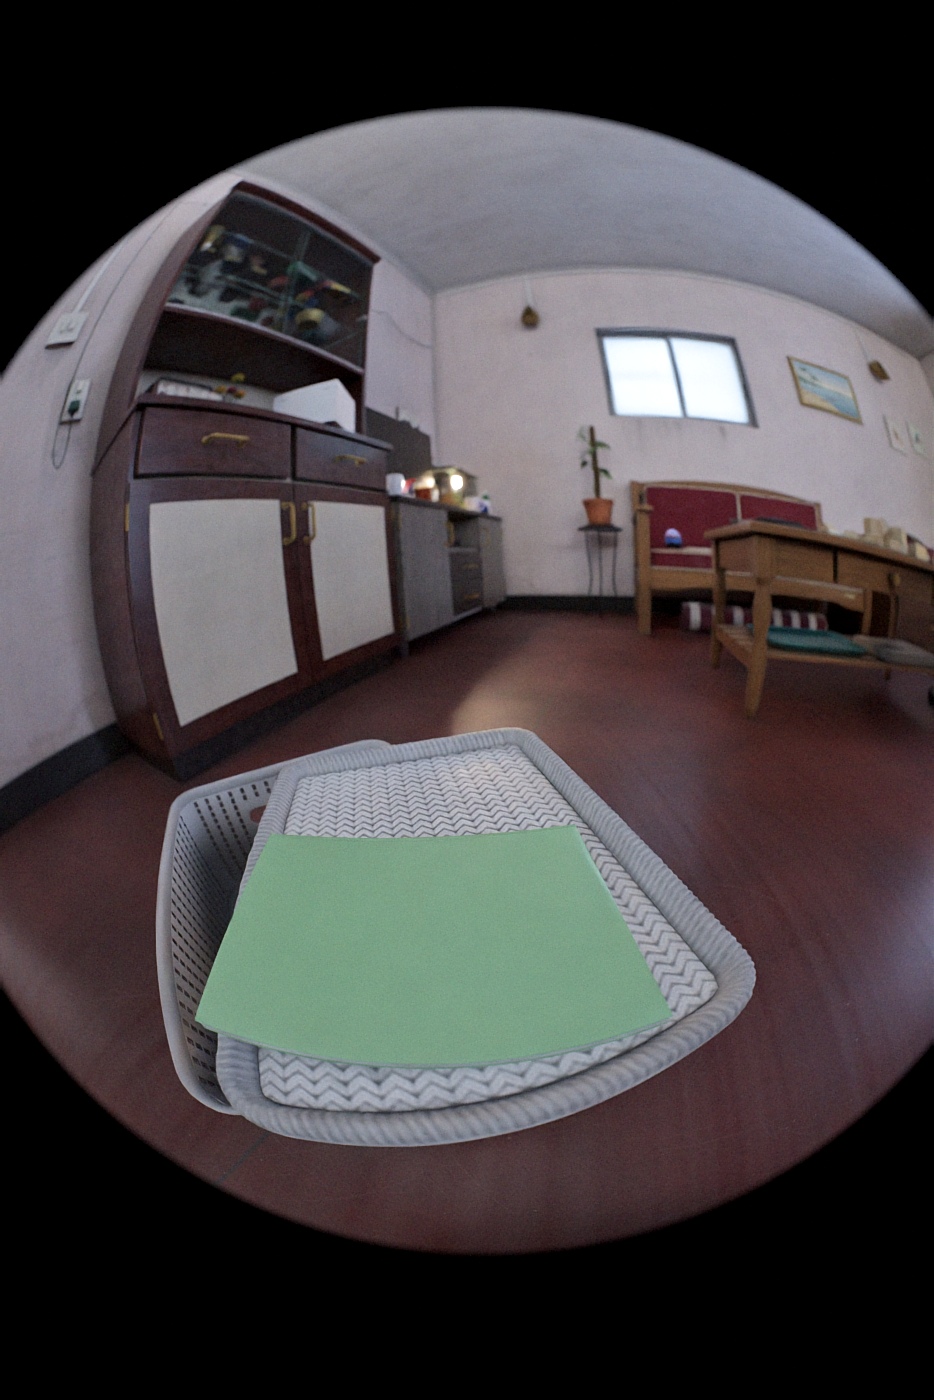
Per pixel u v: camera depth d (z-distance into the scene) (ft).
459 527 6.551
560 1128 0.396
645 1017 0.376
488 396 6.760
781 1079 0.295
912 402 2.364
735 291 3.644
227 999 0.346
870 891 0.756
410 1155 0.309
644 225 2.614
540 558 7.635
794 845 1.190
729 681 3.236
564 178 1.572
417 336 5.922
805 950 0.697
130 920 0.829
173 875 0.738
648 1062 0.292
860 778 1.440
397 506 4.061
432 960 0.518
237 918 0.528
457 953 0.536
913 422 2.690
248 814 1.250
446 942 0.559
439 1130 0.216
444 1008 0.425
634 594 7.233
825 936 0.703
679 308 4.517
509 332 6.016
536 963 0.513
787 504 5.083
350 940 0.541
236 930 0.499
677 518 5.997
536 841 0.836
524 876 0.726
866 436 3.840
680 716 2.618
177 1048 0.238
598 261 4.374
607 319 5.240
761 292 3.306
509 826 0.953
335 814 1.017
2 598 0.878
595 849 0.839
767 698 2.756
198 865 0.990
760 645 2.250
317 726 2.850
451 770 1.246
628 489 6.595
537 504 7.288
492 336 6.158
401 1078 0.323
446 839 0.845
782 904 0.931
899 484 3.799
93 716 1.945
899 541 1.848
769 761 1.863
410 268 4.737
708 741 2.213
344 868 0.725
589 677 3.614
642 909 0.639
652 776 1.933
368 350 4.676
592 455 6.081
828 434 4.378
